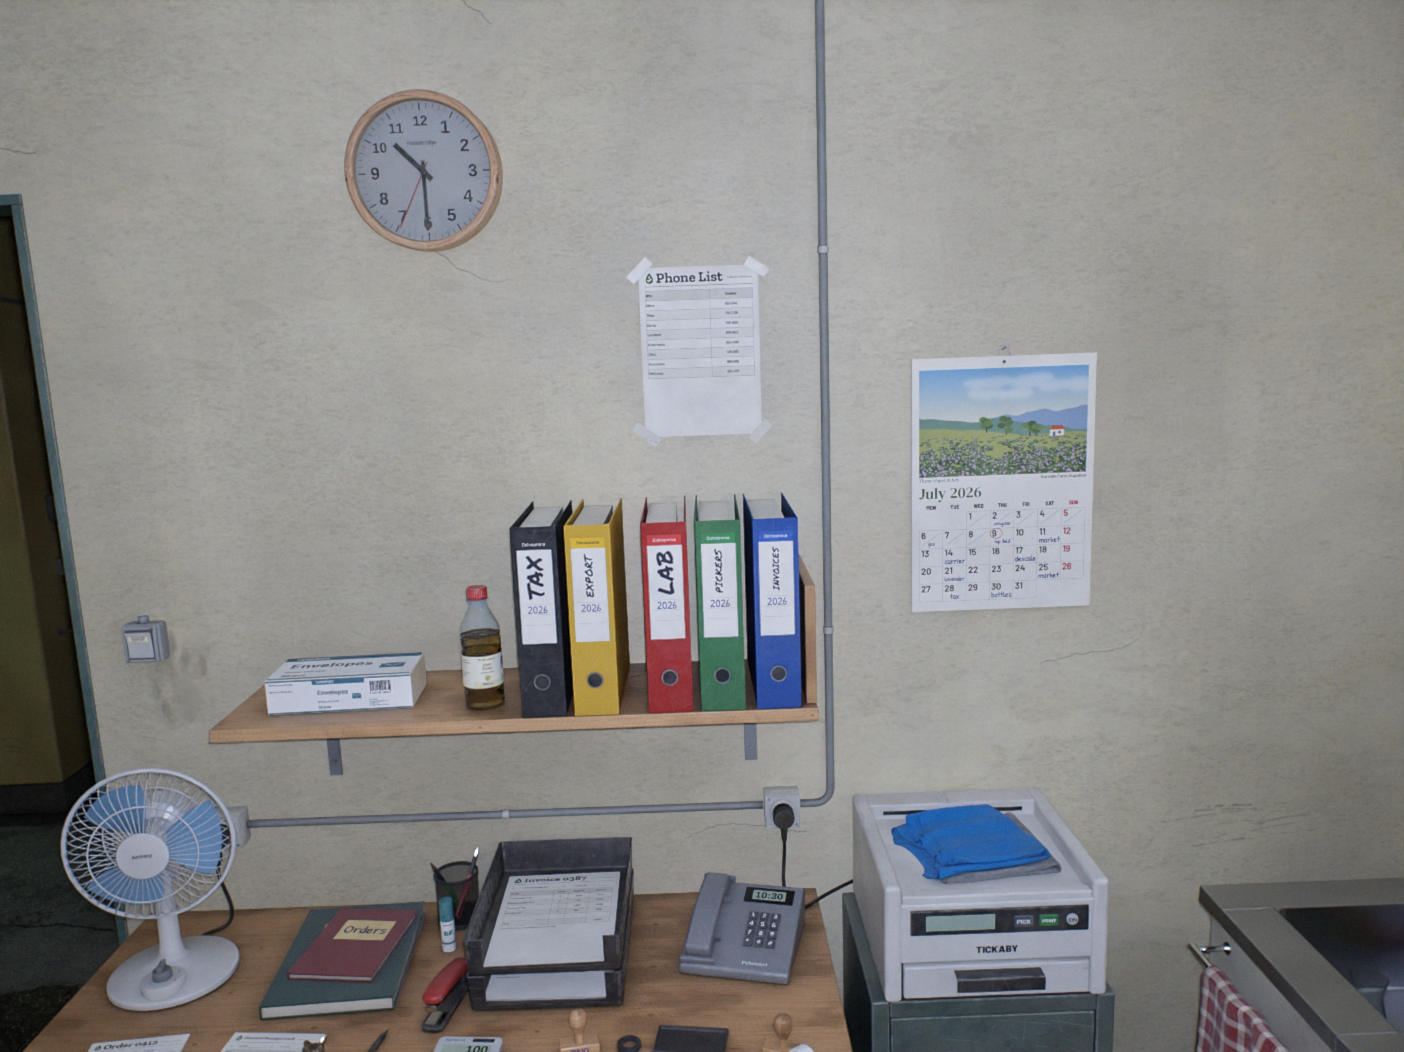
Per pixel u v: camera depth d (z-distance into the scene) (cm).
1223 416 196.9
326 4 182.3
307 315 191.7
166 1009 180.8
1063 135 187.6
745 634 203.4
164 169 186.9
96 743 205.2
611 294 191.6
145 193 187.6
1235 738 208.3
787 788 207.6
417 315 191.9
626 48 184.2
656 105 185.9
